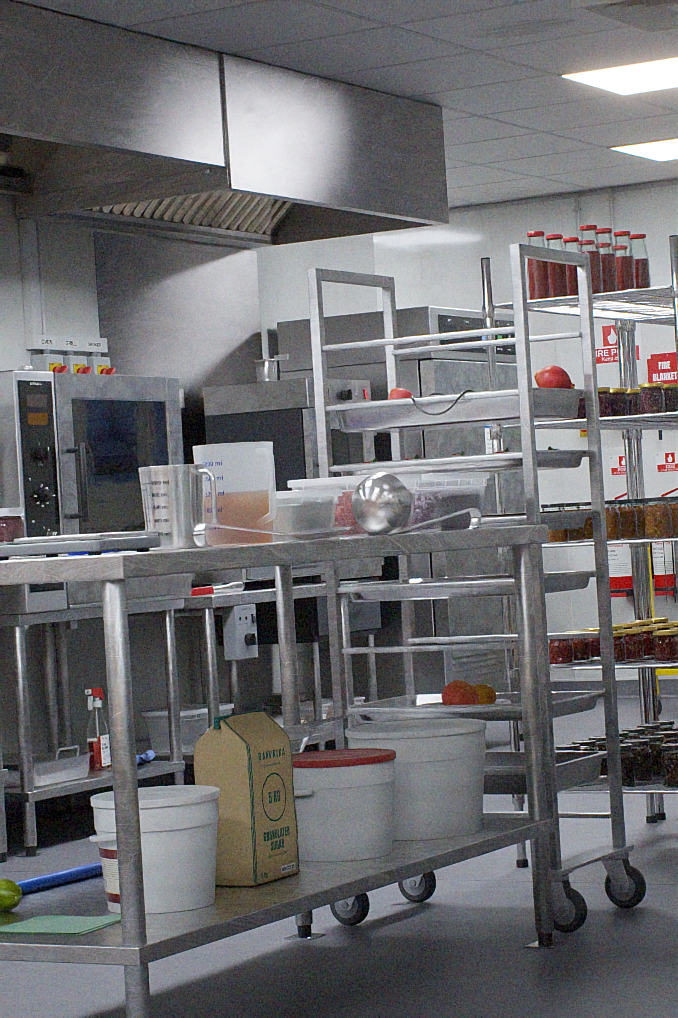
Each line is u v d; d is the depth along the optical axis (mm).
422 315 9562
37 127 7202
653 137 10550
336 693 5765
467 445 9757
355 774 4874
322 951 5458
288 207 9645
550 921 5345
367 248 10661
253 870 4613
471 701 5707
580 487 12223
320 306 5775
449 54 8379
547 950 5303
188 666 9283
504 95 9264
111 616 4028
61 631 8497
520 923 5672
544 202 12284
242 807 4613
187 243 9436
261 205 9486
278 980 5141
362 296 10599
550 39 8219
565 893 5499
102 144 7481
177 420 8124
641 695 7328
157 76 7760
